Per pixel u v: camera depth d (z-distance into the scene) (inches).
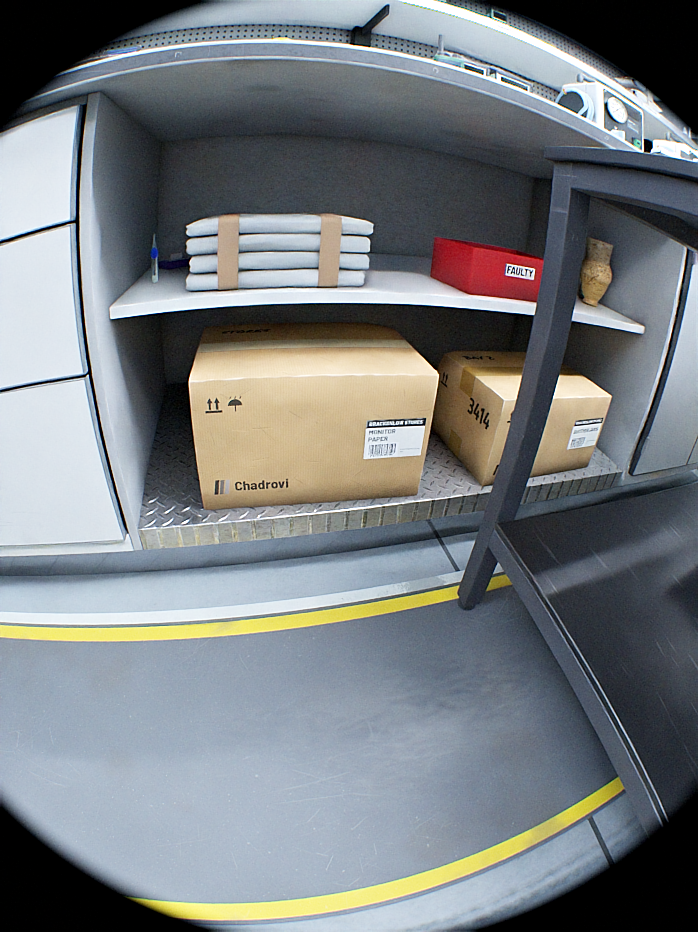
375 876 14.74
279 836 16.72
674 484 47.21
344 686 25.81
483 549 28.04
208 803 17.89
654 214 16.57
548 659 27.38
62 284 17.72
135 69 11.36
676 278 27.64
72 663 23.94
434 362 55.29
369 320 50.11
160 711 22.57
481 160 40.10
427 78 14.93
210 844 15.58
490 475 34.60
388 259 41.53
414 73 14.60
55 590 29.16
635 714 14.55
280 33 28.55
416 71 14.51
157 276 28.03
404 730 23.19
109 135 16.49
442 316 51.91
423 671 26.96
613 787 17.62
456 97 17.48
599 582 22.12
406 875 14.73
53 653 24.16
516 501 25.81
